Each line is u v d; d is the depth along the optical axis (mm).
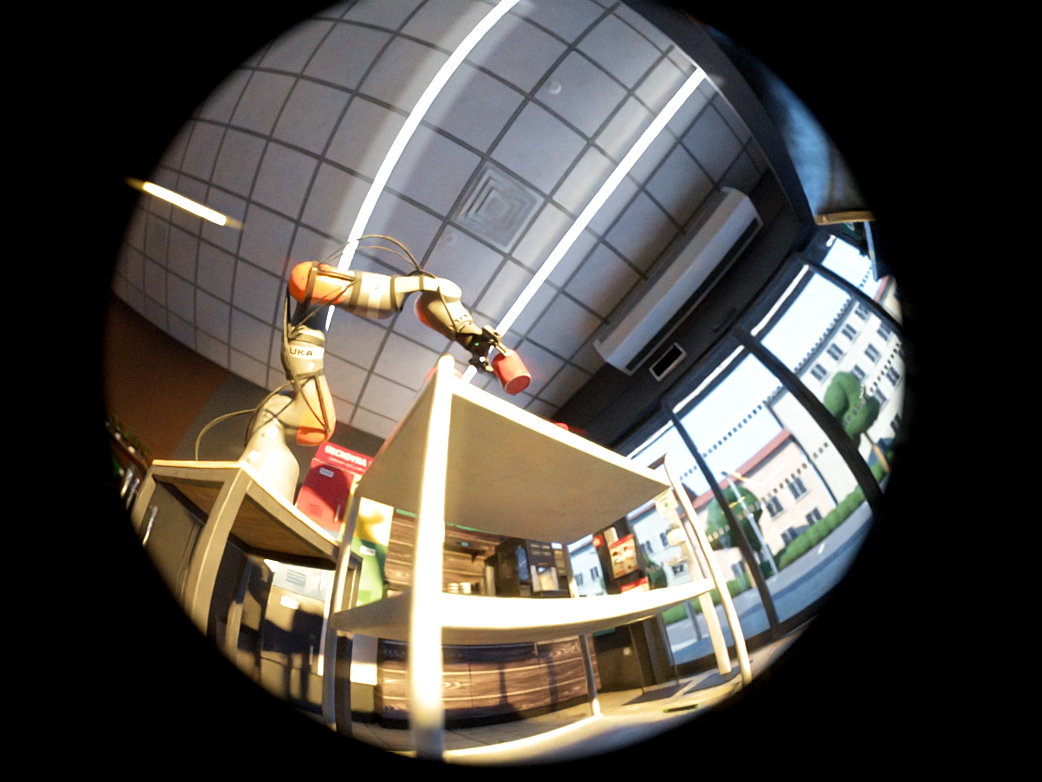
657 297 2338
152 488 346
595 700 493
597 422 2968
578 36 1326
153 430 1687
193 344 2560
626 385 2826
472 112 1726
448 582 2008
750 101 909
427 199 2108
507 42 1373
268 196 1854
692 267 2136
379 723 680
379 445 3607
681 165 1985
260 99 1284
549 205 2211
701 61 891
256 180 1738
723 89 1004
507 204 2188
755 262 1921
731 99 1037
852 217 193
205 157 1417
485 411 500
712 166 1962
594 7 1109
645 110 1709
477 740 622
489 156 1953
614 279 2642
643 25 1172
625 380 2865
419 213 2169
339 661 392
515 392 814
